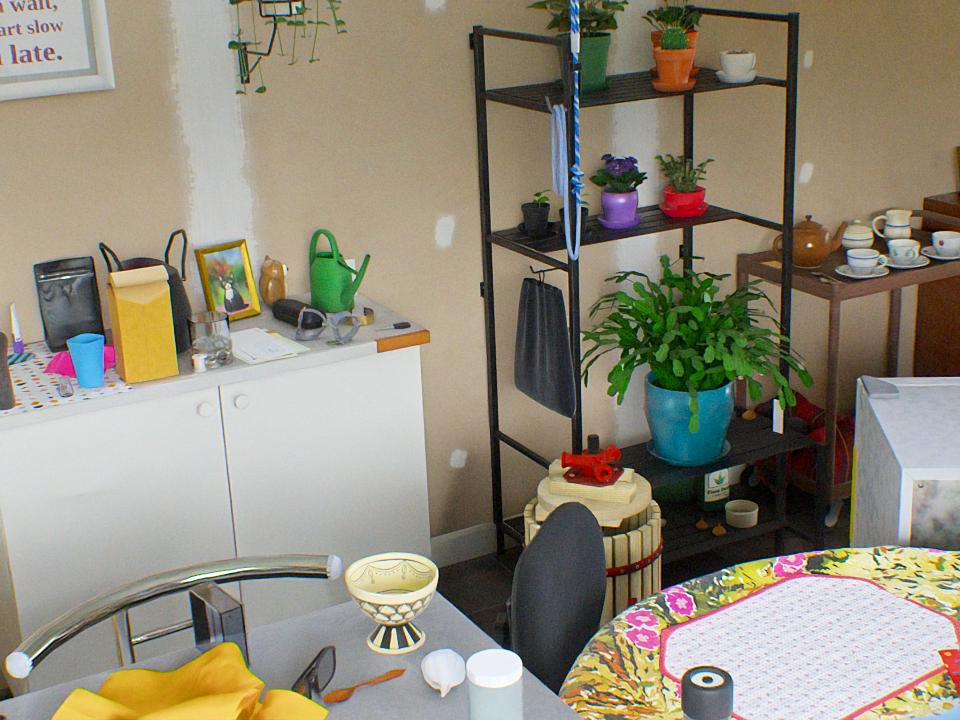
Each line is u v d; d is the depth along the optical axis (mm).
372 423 3233
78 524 2958
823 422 4189
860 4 4191
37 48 3108
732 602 2158
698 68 3692
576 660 2024
